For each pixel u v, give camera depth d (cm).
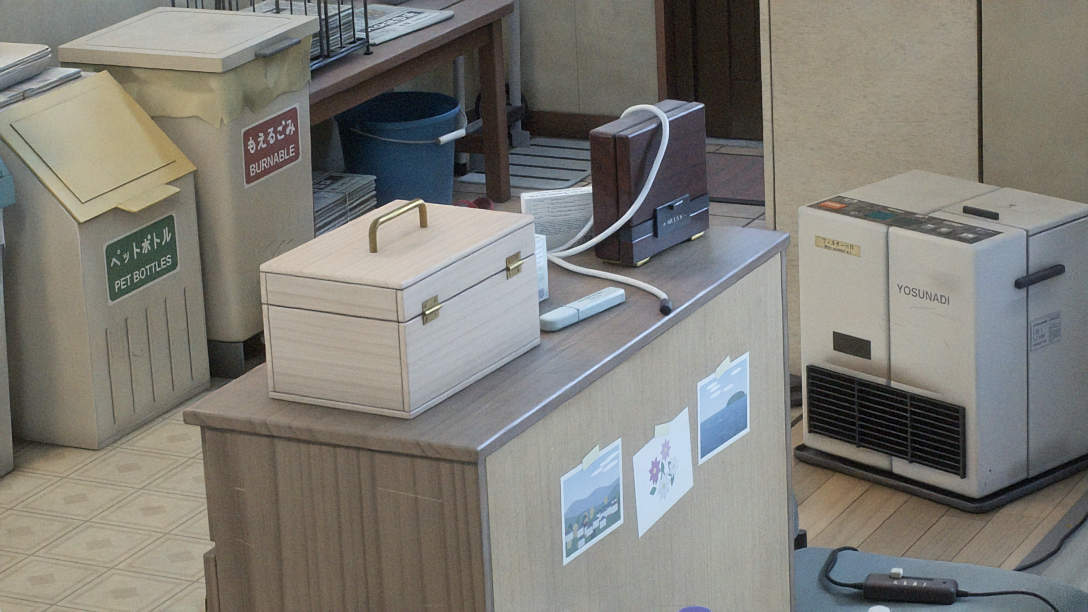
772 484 397.7
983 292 488.5
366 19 627.5
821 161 548.9
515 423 333.1
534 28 723.1
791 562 405.8
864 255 502.9
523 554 338.4
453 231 347.7
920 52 534.7
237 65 559.6
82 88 555.7
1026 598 434.0
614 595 359.6
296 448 337.1
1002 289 491.6
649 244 383.8
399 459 331.4
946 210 505.3
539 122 728.8
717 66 712.6
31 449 546.2
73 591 484.9
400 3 674.9
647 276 379.1
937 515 497.2
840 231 505.5
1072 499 500.9
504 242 347.6
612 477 356.0
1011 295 493.4
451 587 333.1
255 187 572.3
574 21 717.9
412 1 674.8
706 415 377.4
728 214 661.9
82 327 537.6
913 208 506.9
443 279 337.5
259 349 592.0
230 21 582.7
